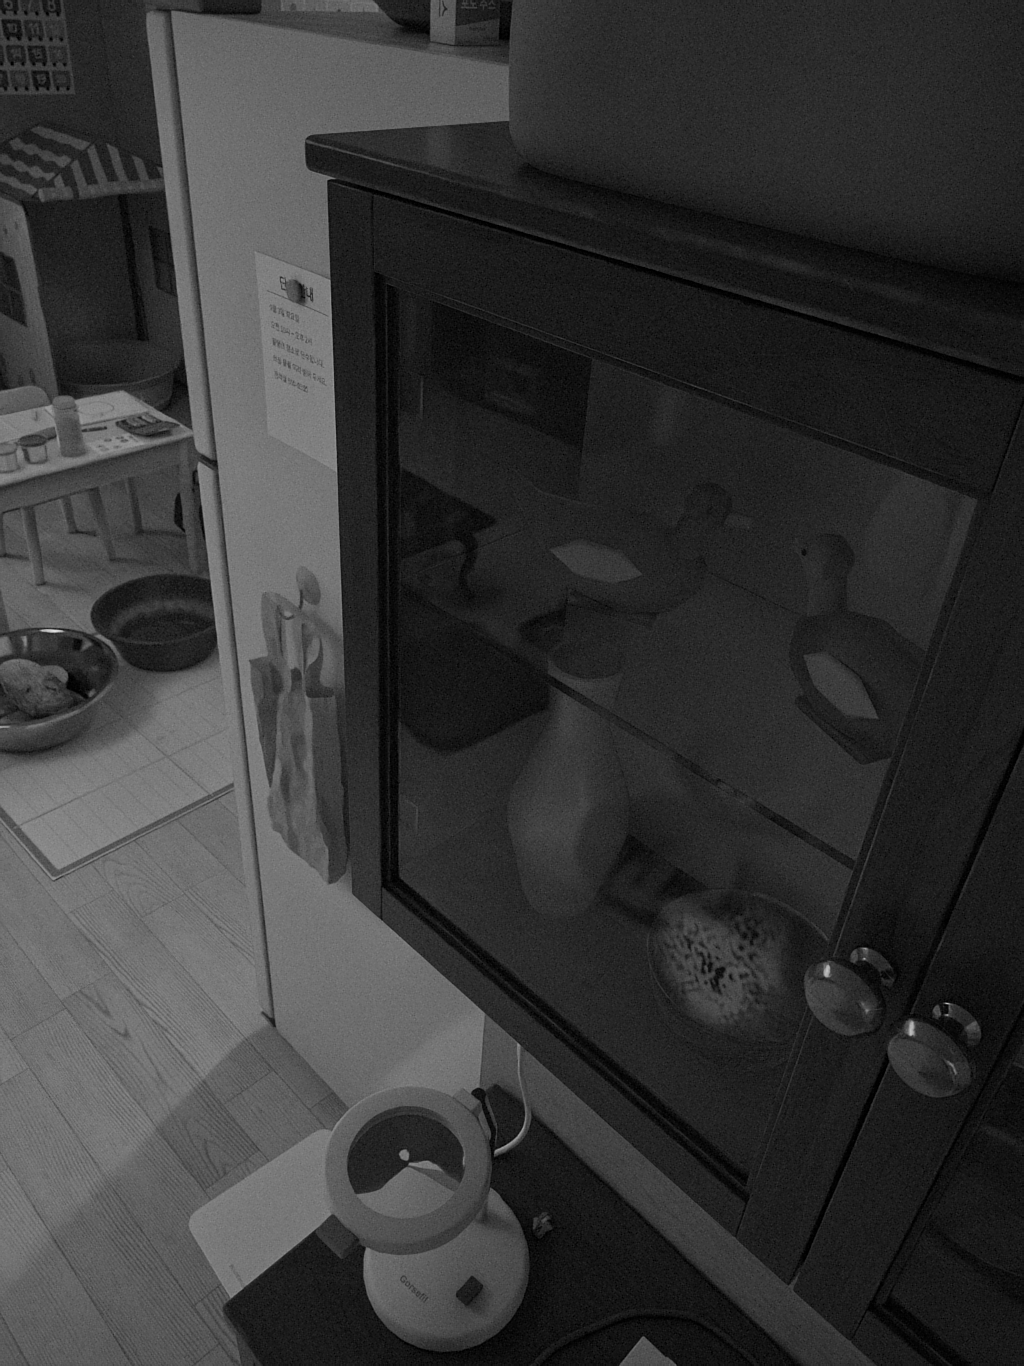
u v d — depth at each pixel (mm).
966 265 340
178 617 3301
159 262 4787
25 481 3001
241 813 1798
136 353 4916
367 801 707
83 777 2693
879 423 350
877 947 434
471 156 472
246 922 2338
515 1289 963
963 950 403
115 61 4443
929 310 319
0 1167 1852
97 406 3389
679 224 380
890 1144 470
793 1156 522
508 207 422
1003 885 380
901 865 410
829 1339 907
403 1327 934
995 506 332
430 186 449
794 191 369
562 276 423
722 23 366
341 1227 784
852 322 338
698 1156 587
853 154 349
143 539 3743
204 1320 1669
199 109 1144
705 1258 1001
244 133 1103
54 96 4408
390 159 461
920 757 386
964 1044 392
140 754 2780
